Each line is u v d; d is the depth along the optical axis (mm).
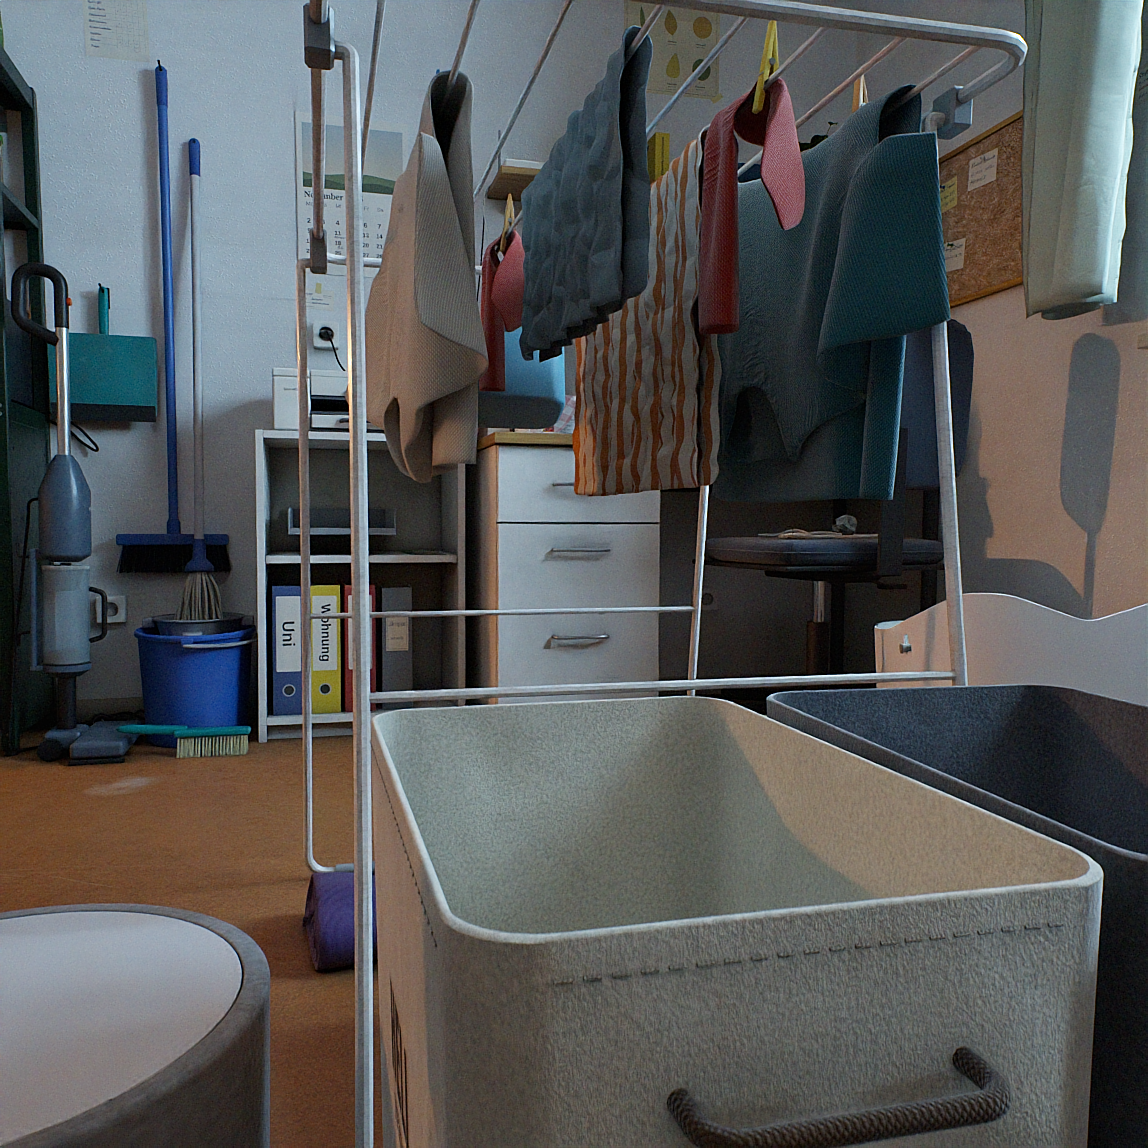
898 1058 324
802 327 1020
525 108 2827
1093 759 704
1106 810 692
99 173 2567
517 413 1482
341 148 2704
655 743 676
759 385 1129
